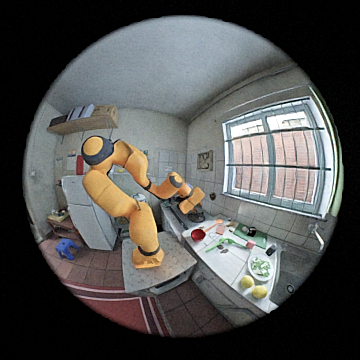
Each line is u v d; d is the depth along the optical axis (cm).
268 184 38.3
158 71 25.6
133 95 54.9
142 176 29.6
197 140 122.7
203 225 59.3
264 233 25.3
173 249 34.1
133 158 23.1
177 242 41.1
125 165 22.7
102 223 47.3
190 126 141.4
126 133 90.9
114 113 55.7
